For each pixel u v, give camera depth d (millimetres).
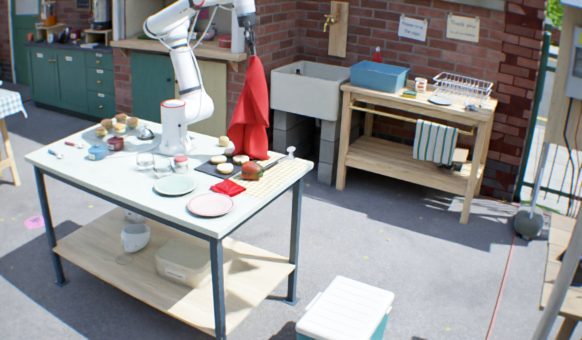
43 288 2452
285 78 3527
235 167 2122
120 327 2255
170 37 2200
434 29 3447
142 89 4200
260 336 2281
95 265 2303
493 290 2621
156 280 2239
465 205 3241
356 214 3378
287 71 3748
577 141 2955
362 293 2106
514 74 3265
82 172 2040
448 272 2785
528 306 2476
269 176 2076
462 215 3278
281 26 3726
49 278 2538
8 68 6364
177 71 2254
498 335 2277
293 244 2370
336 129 3579
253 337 2272
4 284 2434
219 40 3701
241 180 2032
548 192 3473
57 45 4657
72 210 3239
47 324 2201
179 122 2187
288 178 2066
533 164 4332
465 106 3033
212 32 4199
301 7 3899
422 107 3166
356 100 3747
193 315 2039
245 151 2186
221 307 1872
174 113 2159
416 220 3328
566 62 2813
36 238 2888
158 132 2494
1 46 6290
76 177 1994
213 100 3860
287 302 2513
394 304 2523
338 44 3837
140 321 2311
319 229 3186
